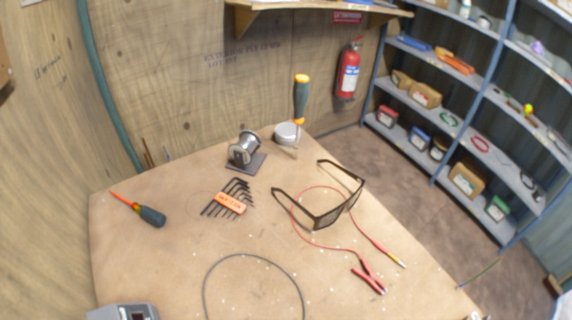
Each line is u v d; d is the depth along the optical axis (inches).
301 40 51.72
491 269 44.51
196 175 20.79
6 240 4.65
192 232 16.61
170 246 15.52
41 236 8.13
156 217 16.01
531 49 26.87
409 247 16.29
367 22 58.16
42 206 9.34
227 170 21.46
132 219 16.72
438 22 55.88
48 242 8.67
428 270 14.72
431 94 60.09
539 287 35.15
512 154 49.05
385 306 13.00
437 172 63.49
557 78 22.61
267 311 12.85
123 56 32.11
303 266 15.29
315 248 16.34
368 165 73.09
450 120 59.35
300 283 14.37
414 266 15.07
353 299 13.52
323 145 79.00
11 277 3.97
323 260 15.66
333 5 35.16
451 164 68.32
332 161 20.81
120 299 11.75
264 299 13.44
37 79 10.71
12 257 4.67
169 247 15.45
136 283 12.93
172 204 18.28
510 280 40.47
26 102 9.04
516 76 40.52
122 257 14.14
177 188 19.54
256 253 15.84
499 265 44.86
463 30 49.81
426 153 71.18
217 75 46.30
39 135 10.78
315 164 22.57
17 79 7.60
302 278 14.64
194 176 20.69
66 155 15.22
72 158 16.43
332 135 83.26
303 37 51.42
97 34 26.45
